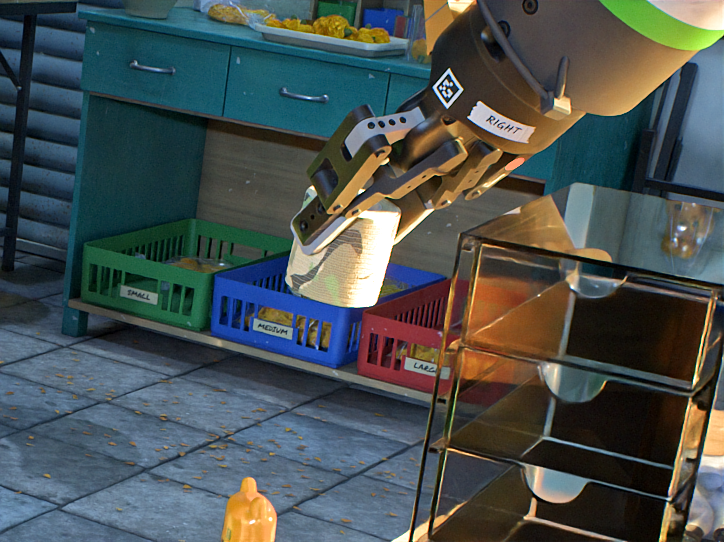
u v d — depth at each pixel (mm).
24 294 4840
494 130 875
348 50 3952
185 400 4085
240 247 4840
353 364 4177
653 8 790
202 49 4111
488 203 4452
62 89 5139
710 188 4074
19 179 4983
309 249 972
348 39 4045
